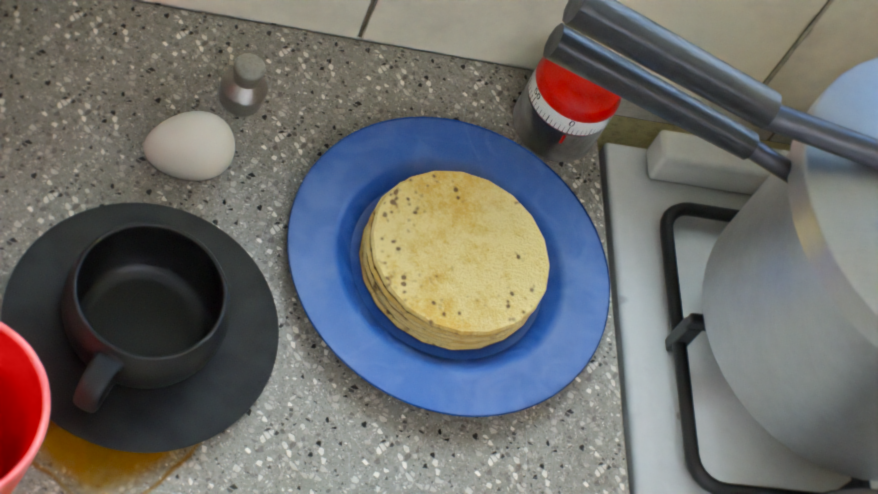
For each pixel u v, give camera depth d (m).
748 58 1.024
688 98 0.788
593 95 0.955
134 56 0.941
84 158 0.892
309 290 0.873
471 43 1.005
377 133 0.946
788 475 0.932
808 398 0.844
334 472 0.835
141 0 0.967
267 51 0.974
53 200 0.871
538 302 0.902
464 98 1.003
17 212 0.860
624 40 0.744
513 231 0.922
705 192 1.032
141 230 0.821
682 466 0.913
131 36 0.948
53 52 0.924
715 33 1.000
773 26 0.994
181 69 0.946
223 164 0.884
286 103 0.957
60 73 0.918
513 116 1.001
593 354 0.907
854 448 0.857
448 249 0.900
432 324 0.871
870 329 0.769
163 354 0.825
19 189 0.868
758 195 0.887
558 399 0.903
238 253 0.872
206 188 0.906
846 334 0.794
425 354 0.883
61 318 0.823
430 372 0.870
